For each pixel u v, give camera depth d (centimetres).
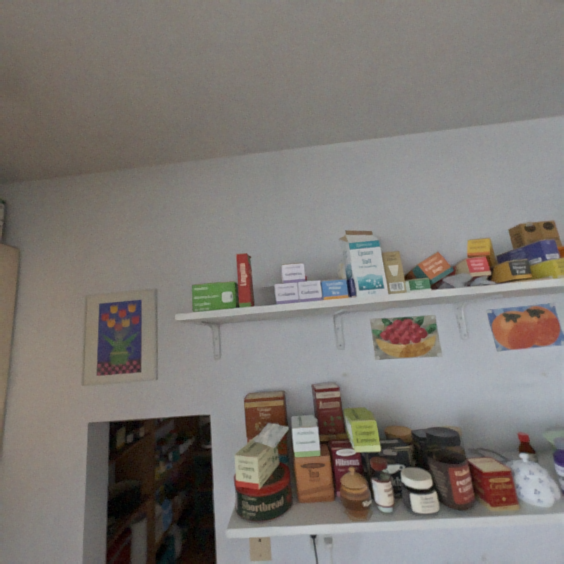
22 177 118.0
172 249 109.8
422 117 103.2
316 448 73.0
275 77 82.2
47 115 88.5
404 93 91.8
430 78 87.0
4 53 69.5
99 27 65.6
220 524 90.2
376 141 112.3
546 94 97.3
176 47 71.5
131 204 114.9
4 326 104.4
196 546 258.7
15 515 95.2
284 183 111.7
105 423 108.3
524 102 100.1
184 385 99.4
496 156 107.4
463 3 67.1
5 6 60.2
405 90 90.6
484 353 94.3
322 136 108.7
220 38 70.3
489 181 105.7
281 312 76.4
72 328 106.5
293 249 106.2
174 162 116.7
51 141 99.5
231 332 101.8
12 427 101.0
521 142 107.8
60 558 91.6
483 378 92.8
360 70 82.3
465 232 102.6
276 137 107.1
